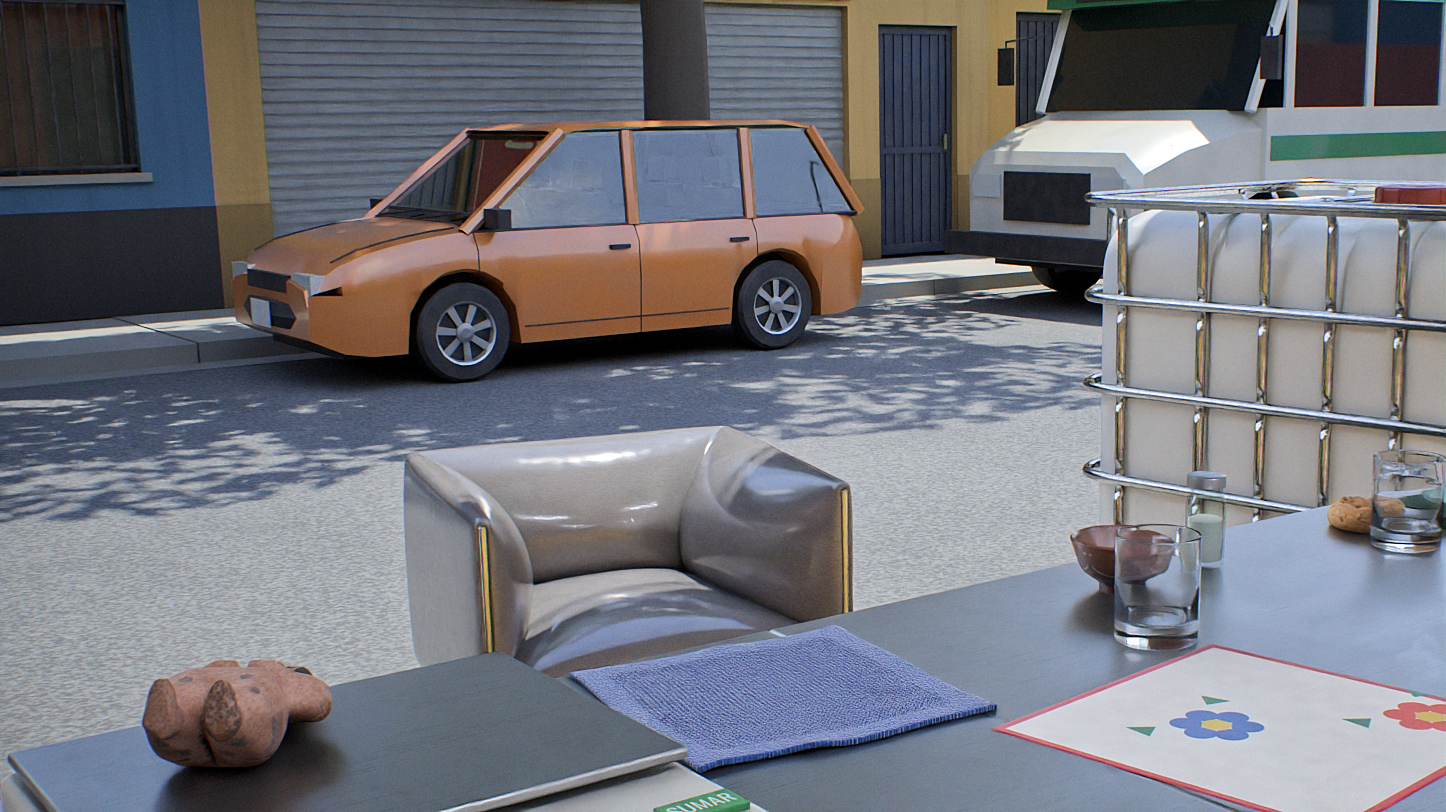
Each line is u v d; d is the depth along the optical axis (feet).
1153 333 13.323
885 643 5.218
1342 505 6.530
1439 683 4.802
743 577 11.150
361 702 3.734
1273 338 12.601
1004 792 4.073
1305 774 4.159
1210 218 13.082
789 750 4.314
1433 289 11.688
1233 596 5.674
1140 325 13.396
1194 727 4.481
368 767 3.362
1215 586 5.794
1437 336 11.714
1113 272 13.536
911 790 4.092
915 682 4.810
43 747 3.489
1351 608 5.524
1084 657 5.064
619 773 3.366
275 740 3.324
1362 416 12.090
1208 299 12.964
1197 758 4.269
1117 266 13.377
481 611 9.832
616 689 4.778
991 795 4.056
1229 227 12.884
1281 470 12.713
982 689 4.796
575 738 3.505
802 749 4.327
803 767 4.242
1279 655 5.062
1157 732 4.449
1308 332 12.400
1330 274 12.116
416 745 3.476
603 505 11.757
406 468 11.596
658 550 11.937
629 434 12.244
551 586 11.366
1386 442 12.093
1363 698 4.685
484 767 3.355
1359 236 12.138
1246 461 12.911
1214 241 12.934
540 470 11.751
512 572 10.028
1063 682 4.846
